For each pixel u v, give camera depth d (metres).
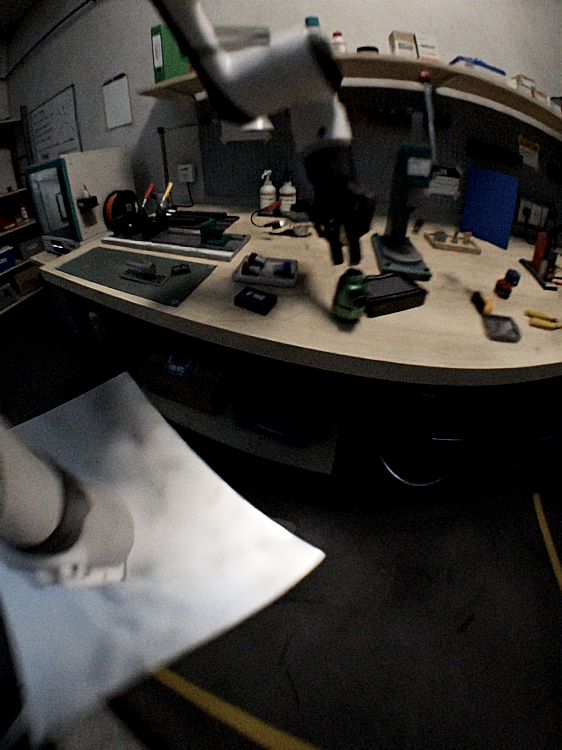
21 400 1.072
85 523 0.115
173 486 0.224
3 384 1.157
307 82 0.240
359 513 0.486
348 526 0.449
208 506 0.197
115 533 0.137
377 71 0.575
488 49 0.318
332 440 0.696
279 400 0.854
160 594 0.075
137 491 0.214
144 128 1.213
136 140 1.266
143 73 1.081
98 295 0.525
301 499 0.622
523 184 0.444
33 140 1.749
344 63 0.560
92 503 0.147
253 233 0.768
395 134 0.704
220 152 1.058
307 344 0.326
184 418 0.870
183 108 1.073
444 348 0.254
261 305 0.397
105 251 0.729
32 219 2.053
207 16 0.827
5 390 1.116
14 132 1.877
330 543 0.402
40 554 0.056
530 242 0.460
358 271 0.338
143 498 0.206
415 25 0.480
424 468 0.496
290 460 0.660
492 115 0.445
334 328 0.347
